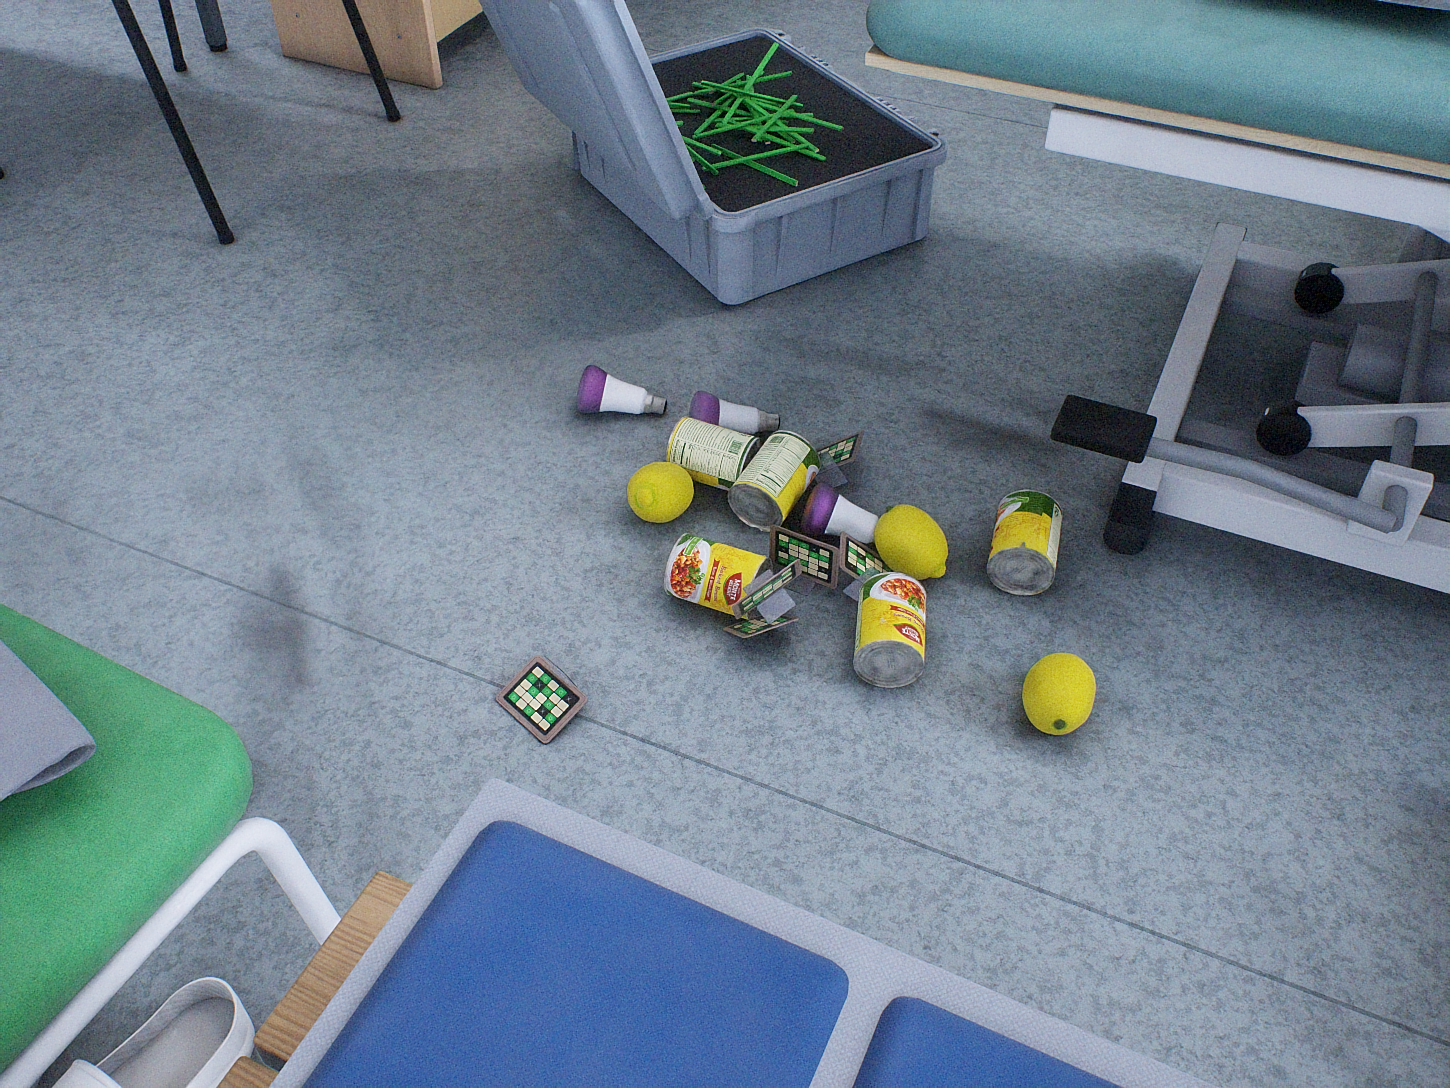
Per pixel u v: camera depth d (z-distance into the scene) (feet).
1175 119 4.010
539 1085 1.622
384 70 8.233
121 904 2.498
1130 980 3.934
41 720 2.577
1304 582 5.106
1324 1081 3.714
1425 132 3.676
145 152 7.602
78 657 2.907
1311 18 3.958
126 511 5.426
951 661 4.828
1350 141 3.788
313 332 6.322
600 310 6.443
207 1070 3.597
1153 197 7.189
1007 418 5.832
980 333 6.292
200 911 4.112
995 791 4.419
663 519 5.224
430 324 6.365
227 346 6.244
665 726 4.620
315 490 5.513
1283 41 3.865
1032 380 6.028
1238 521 5.014
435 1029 1.668
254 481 5.555
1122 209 7.100
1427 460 5.617
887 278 6.633
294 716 4.660
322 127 7.810
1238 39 3.881
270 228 7.001
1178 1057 3.765
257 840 2.767
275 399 5.953
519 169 7.441
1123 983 3.927
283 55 8.511
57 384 6.039
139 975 3.960
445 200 7.200
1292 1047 3.785
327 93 8.127
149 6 9.084
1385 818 4.336
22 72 8.356
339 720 4.646
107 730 2.743
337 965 2.345
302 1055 1.658
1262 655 4.841
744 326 6.341
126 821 2.589
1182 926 4.060
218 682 4.772
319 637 4.926
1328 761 4.500
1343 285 5.715
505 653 4.865
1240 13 3.987
